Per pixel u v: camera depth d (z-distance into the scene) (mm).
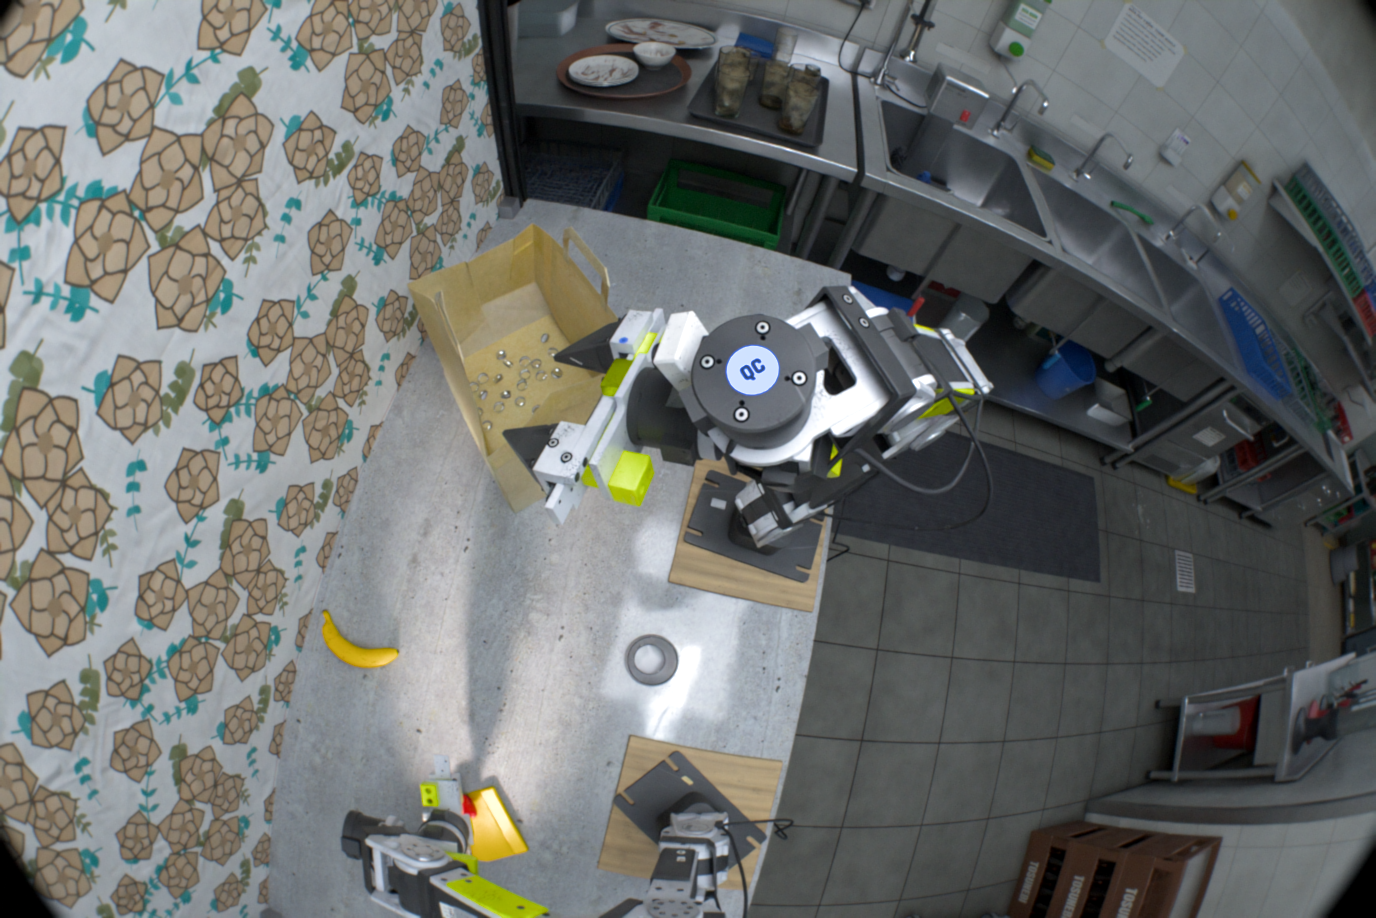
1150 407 1685
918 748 1295
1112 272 1350
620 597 744
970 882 1063
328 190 495
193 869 235
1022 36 954
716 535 783
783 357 242
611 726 657
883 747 1293
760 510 636
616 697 678
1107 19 793
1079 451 1869
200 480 389
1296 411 1072
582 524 785
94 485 226
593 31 1248
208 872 262
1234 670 1440
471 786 582
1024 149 1310
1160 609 1574
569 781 611
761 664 723
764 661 726
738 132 1033
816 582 778
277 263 450
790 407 235
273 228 423
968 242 1161
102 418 233
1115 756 1269
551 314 944
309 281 522
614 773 626
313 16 319
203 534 398
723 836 467
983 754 1289
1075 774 1243
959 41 1113
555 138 1837
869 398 276
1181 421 1448
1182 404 1474
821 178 1783
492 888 274
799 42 1274
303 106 385
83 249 169
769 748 666
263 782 465
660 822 556
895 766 1266
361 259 621
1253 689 851
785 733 679
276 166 388
